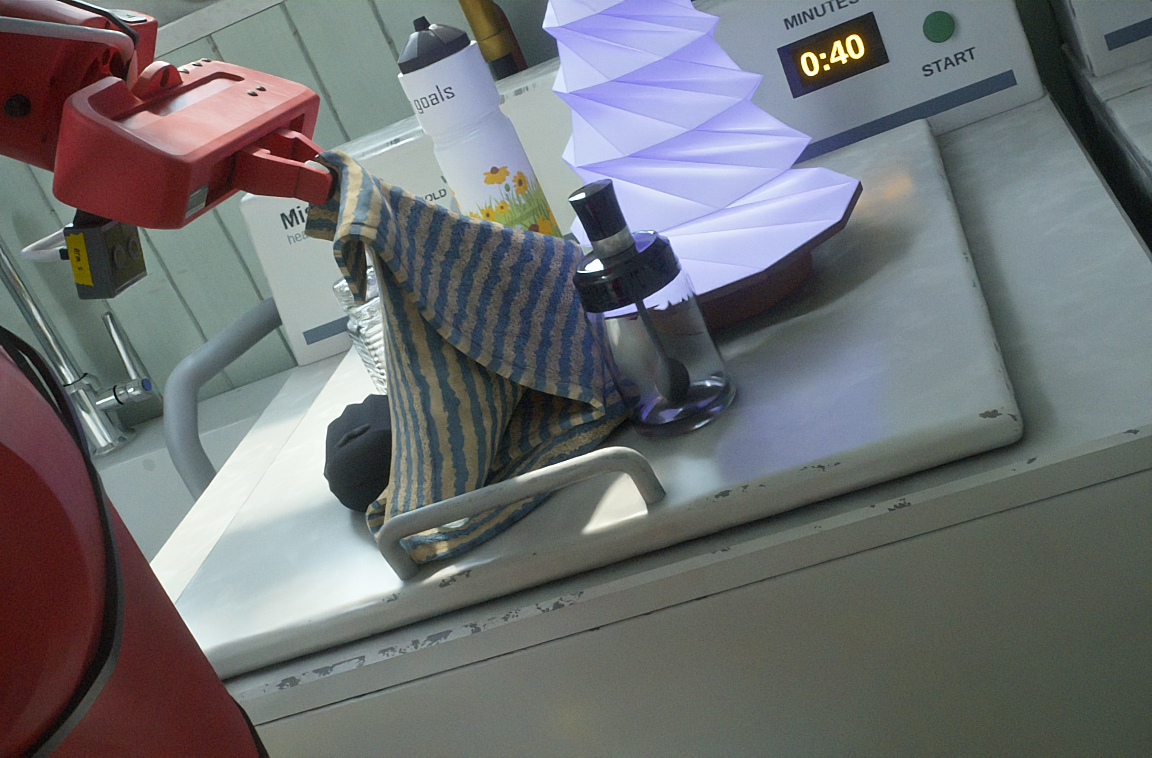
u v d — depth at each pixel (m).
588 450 0.797
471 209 1.060
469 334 0.776
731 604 0.709
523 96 1.211
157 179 0.686
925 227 0.903
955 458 0.675
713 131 0.843
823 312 0.848
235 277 1.514
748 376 0.810
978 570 0.684
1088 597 0.683
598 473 0.707
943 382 0.707
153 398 1.590
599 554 0.721
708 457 0.739
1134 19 1.091
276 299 1.294
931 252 0.862
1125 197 1.102
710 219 0.863
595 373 0.808
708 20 0.863
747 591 0.705
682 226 0.854
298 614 0.773
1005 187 0.977
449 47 1.020
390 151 1.246
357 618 0.756
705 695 0.734
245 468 1.108
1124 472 0.653
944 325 0.764
